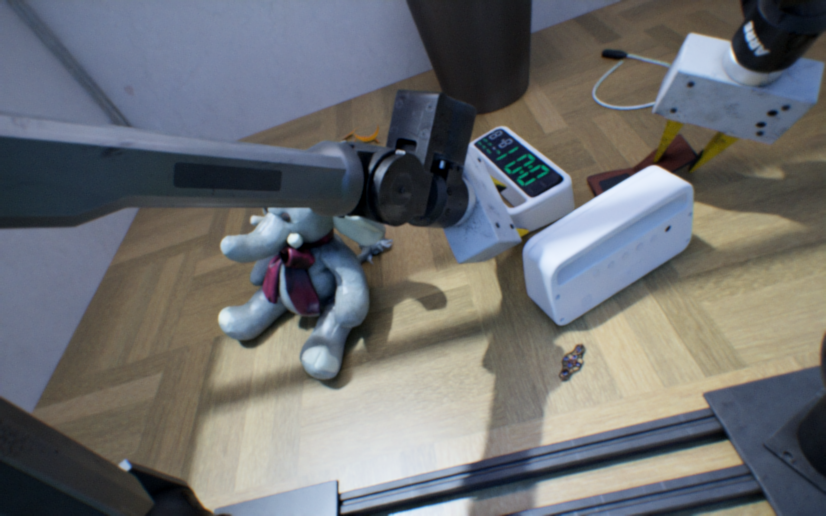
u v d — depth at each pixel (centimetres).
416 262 63.6
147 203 21.4
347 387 53.1
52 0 86.8
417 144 37.0
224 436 53.8
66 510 22.1
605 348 46.6
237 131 110.3
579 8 99.0
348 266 55.6
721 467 36.8
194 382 61.2
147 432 57.8
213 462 51.8
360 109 102.0
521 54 77.3
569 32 96.0
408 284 61.2
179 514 30.4
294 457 49.1
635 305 48.9
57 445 22.4
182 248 85.3
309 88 104.8
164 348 67.7
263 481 48.4
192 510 31.2
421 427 47.0
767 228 50.2
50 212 18.3
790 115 43.0
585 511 36.2
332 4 92.9
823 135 56.6
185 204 22.9
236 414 55.4
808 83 41.7
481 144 68.9
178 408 58.9
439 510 41.1
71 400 66.3
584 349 46.9
